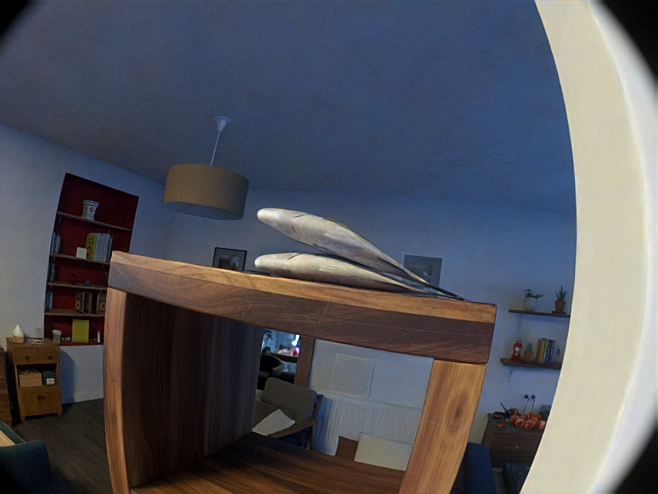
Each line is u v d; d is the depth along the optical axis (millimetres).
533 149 1626
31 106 1636
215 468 461
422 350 239
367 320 257
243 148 2469
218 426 535
